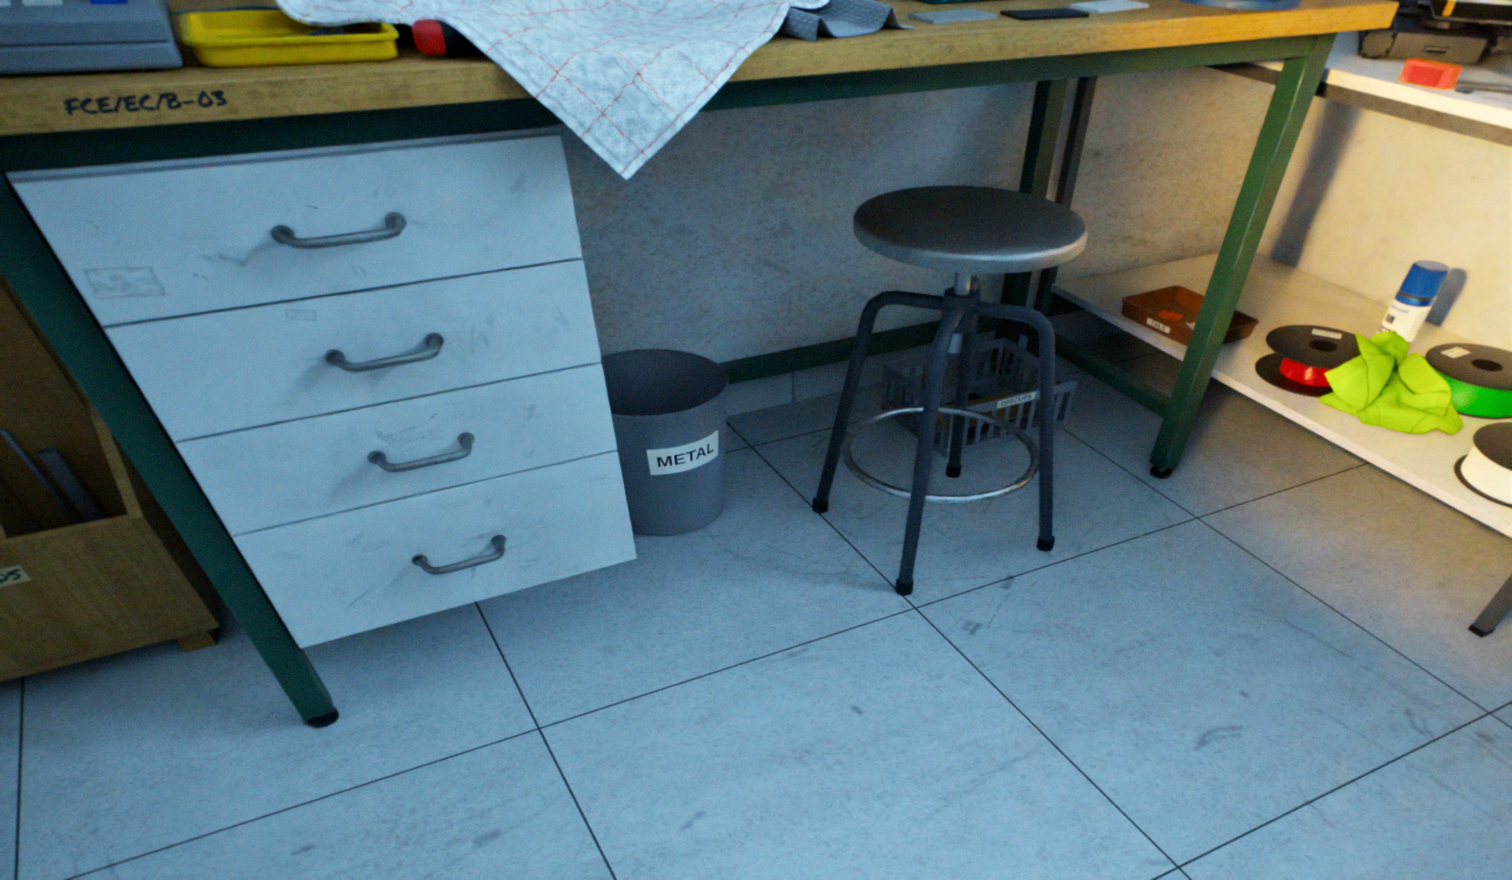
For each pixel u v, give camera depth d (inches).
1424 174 76.93
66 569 48.67
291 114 30.77
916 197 52.51
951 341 55.83
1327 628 60.47
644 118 34.86
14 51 28.07
